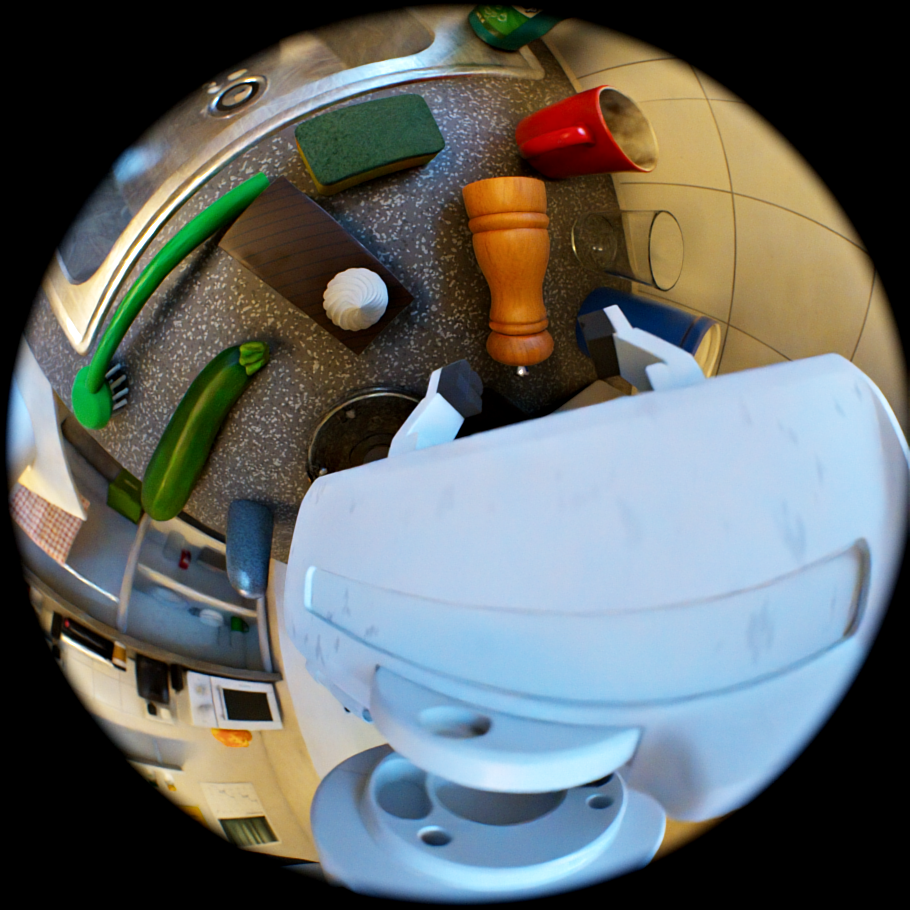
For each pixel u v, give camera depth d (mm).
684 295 189
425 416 92
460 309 196
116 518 488
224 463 173
